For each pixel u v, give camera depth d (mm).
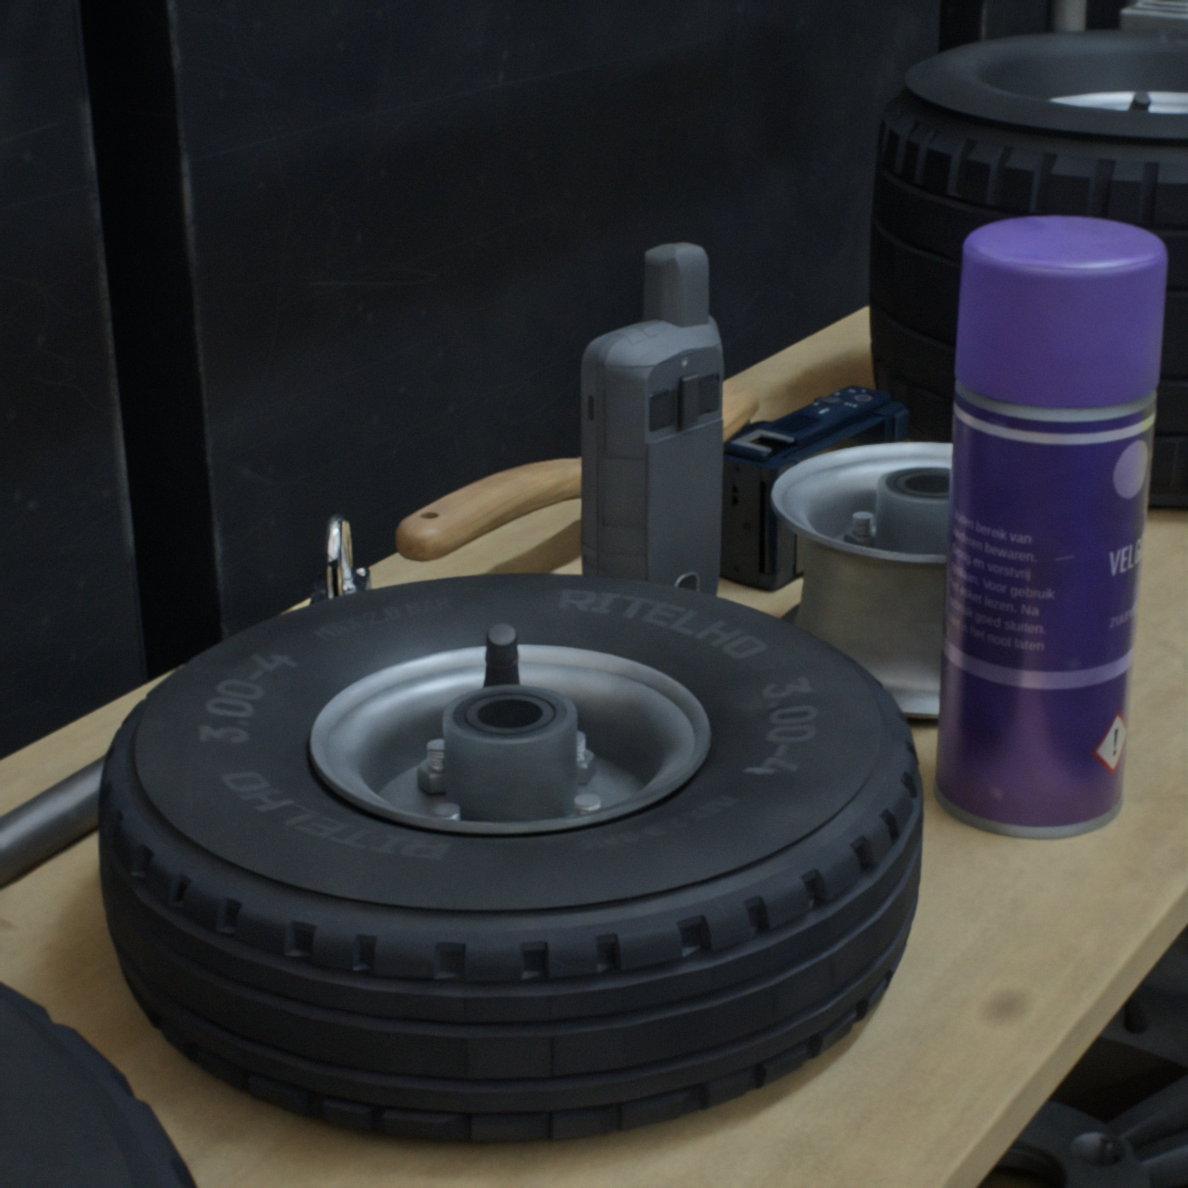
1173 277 994
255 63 1016
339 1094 616
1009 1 1669
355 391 1125
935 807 803
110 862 662
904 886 666
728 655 740
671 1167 621
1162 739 848
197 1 978
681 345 873
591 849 623
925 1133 633
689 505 899
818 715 695
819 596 881
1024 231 740
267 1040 619
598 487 885
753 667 730
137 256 1025
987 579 754
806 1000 632
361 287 1112
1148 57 1177
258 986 614
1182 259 991
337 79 1065
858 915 641
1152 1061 1413
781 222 1451
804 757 670
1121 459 733
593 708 746
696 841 626
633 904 606
